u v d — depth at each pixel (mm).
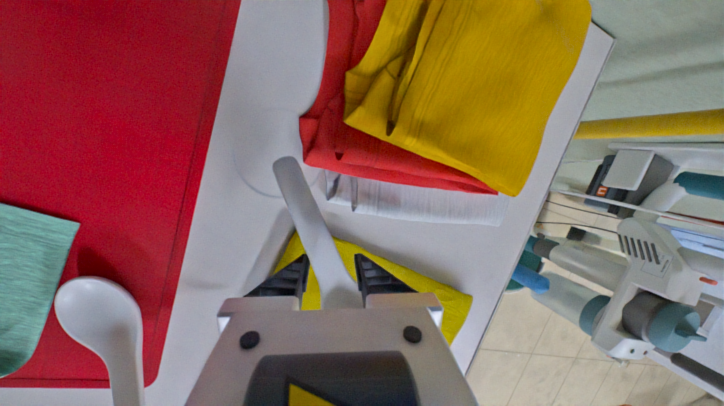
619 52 276
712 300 907
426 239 248
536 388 1896
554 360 1875
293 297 113
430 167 204
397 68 185
